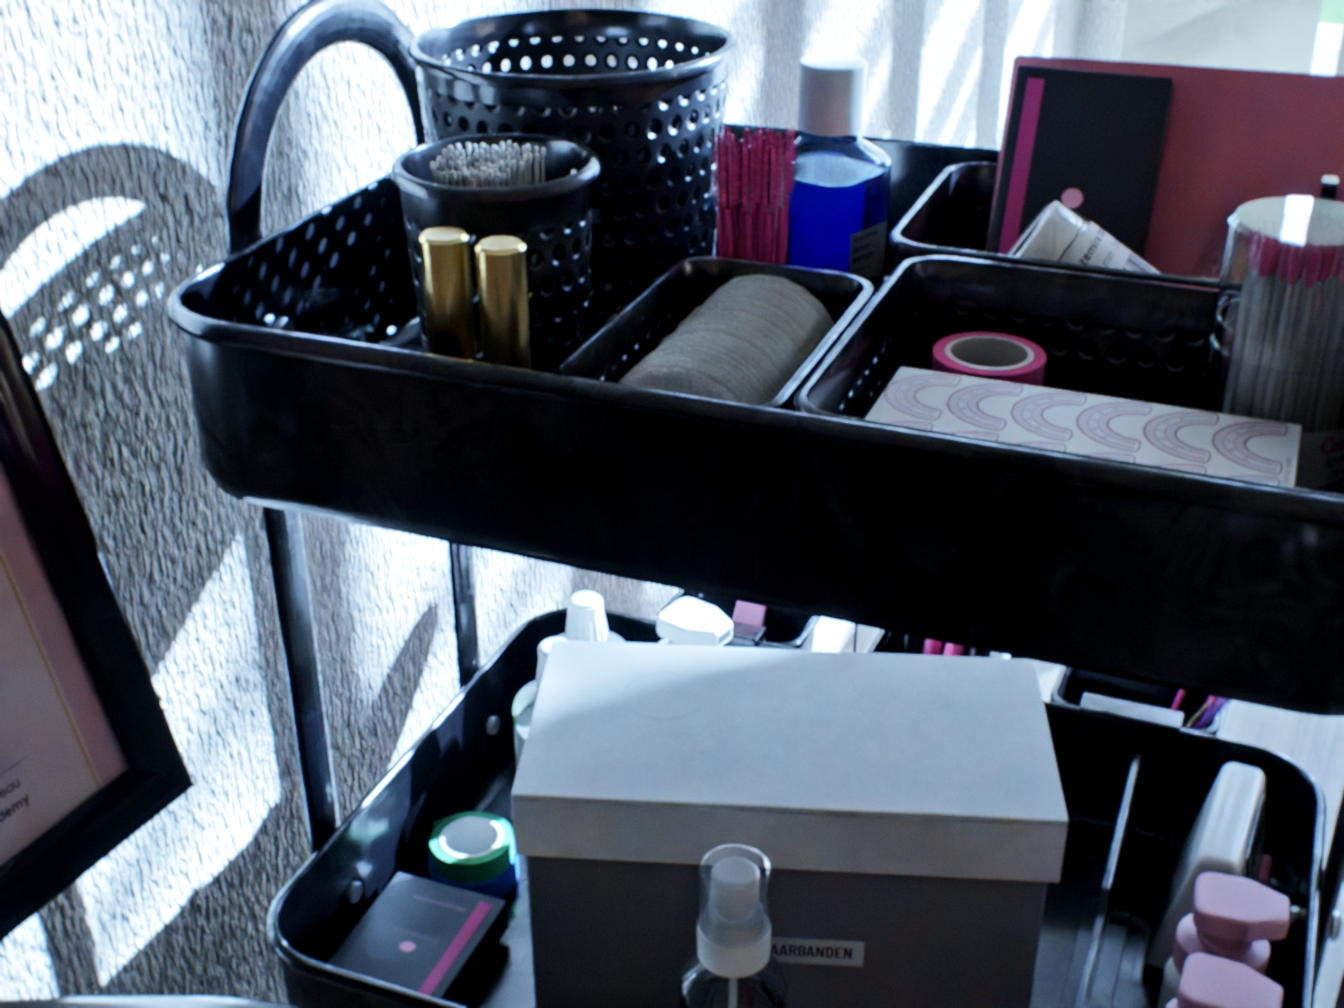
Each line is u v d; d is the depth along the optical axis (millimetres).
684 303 605
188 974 785
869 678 726
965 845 648
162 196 661
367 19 648
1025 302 586
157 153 653
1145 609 450
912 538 467
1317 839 723
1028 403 525
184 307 555
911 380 542
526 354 517
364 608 860
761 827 652
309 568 807
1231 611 440
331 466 538
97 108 620
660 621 831
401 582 888
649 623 889
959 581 468
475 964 733
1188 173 669
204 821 772
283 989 864
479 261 502
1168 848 820
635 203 628
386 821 771
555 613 898
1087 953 752
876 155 724
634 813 654
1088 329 581
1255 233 516
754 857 659
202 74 667
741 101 1170
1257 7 1874
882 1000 695
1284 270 504
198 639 740
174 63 652
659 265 648
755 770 667
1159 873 804
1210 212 667
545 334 563
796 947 685
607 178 619
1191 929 659
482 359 563
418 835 806
